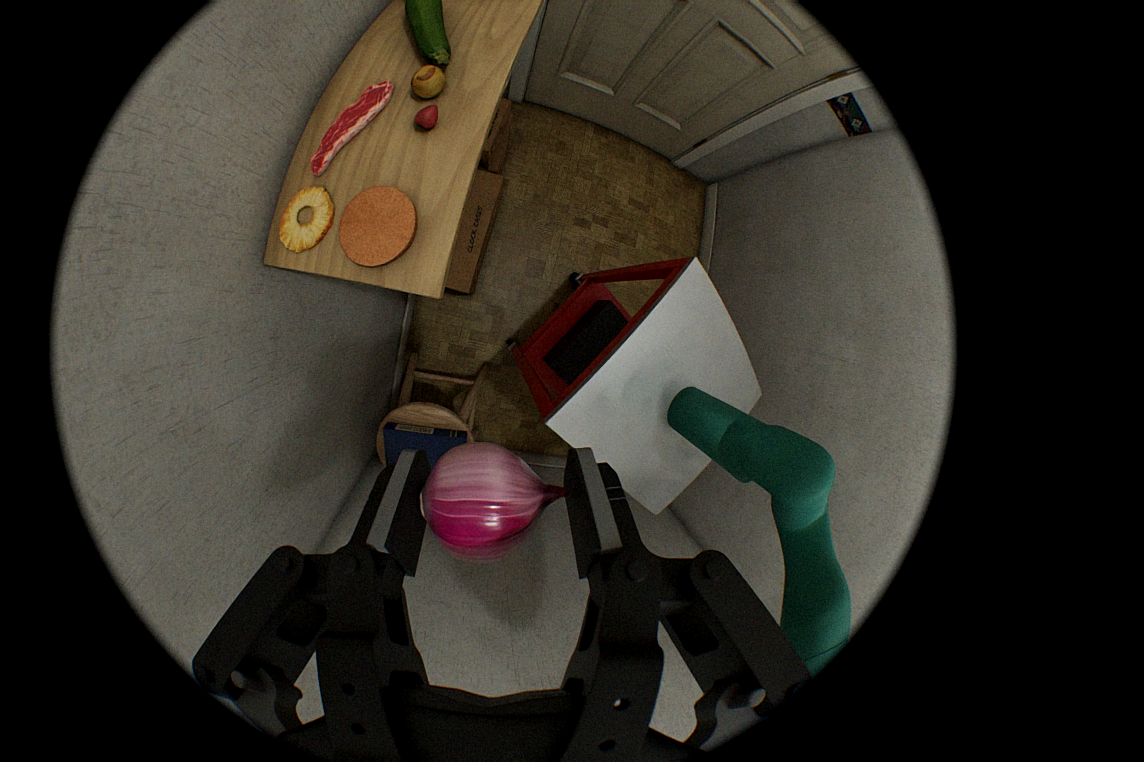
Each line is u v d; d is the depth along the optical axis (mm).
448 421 682
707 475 794
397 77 202
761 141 513
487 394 1147
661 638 328
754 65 230
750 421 273
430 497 65
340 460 593
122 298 52
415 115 218
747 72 276
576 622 413
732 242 868
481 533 57
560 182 993
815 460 146
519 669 280
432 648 302
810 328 479
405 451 79
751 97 358
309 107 191
